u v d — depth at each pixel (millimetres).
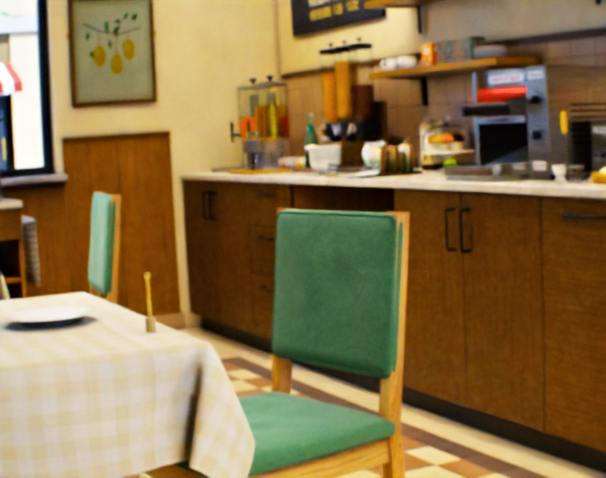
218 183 5809
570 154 3680
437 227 3961
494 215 3639
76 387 1775
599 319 3199
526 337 3537
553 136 3641
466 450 3708
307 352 2558
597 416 3237
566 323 3343
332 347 2492
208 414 1846
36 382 1748
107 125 6146
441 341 4005
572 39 4160
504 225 3593
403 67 5010
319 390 4734
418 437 3912
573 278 3295
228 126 6471
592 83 3706
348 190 5162
